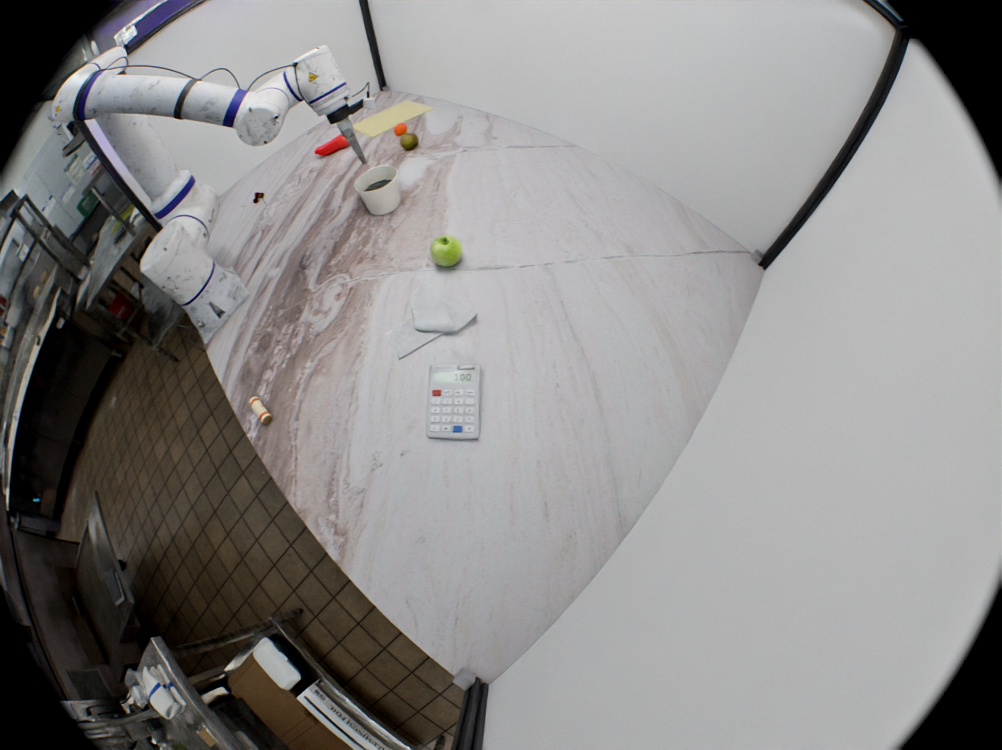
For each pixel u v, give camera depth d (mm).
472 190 856
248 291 763
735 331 683
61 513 1065
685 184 787
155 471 1335
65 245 877
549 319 697
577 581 514
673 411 619
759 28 265
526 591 511
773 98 394
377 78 1151
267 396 649
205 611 1062
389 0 703
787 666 96
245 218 895
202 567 1157
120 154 280
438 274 746
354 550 537
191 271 568
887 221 184
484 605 503
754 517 249
